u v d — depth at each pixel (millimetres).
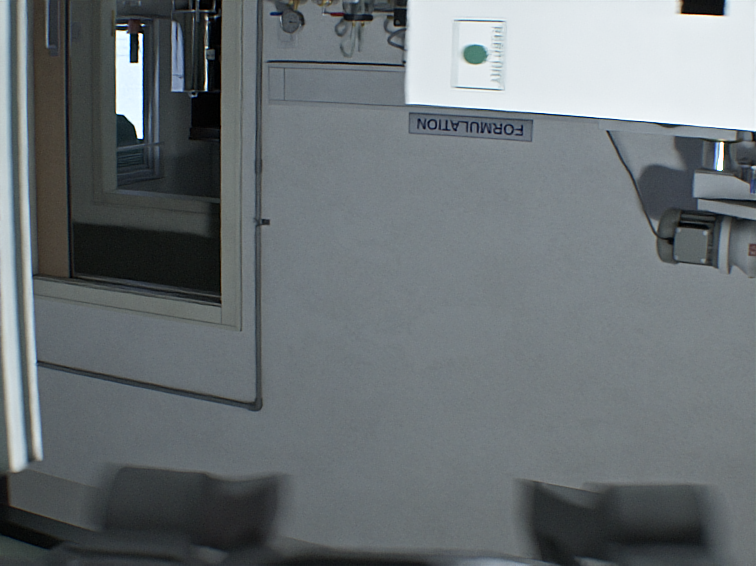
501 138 3670
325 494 4229
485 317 3817
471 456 3936
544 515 245
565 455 3783
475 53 833
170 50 9295
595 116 789
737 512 3555
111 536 190
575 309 3675
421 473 4035
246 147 4099
